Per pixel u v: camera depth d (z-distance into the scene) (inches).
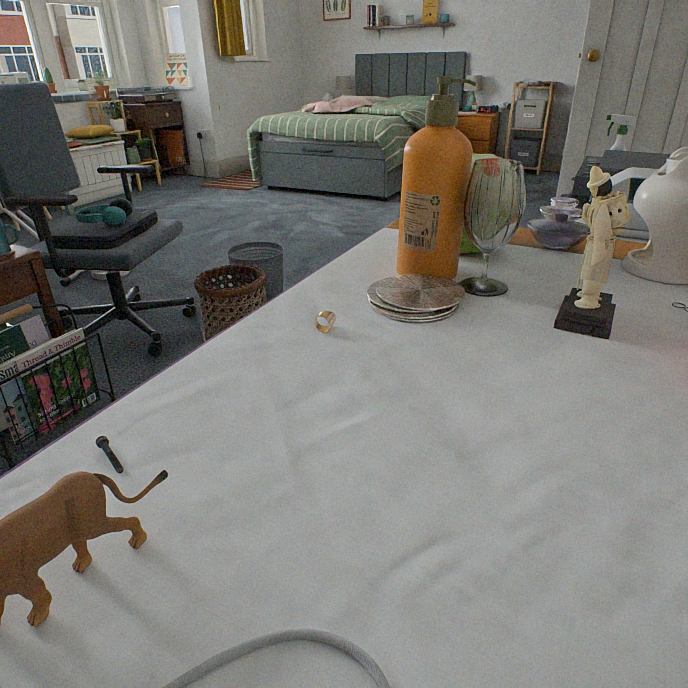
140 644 9.26
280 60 216.48
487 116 189.61
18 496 12.56
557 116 192.42
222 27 176.19
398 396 16.18
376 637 9.34
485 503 12.18
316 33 220.99
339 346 19.11
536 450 13.81
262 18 201.37
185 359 18.44
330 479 12.98
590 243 18.91
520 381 16.82
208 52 179.27
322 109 168.77
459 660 8.93
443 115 21.30
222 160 197.66
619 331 19.82
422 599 10.00
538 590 10.11
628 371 17.24
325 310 21.93
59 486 9.62
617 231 18.34
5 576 8.51
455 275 25.03
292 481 12.94
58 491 9.53
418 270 24.23
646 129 92.19
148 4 180.37
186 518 11.91
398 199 161.39
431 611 9.77
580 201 52.68
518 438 14.27
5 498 12.50
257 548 11.14
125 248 68.33
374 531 11.50
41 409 56.04
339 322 20.89
